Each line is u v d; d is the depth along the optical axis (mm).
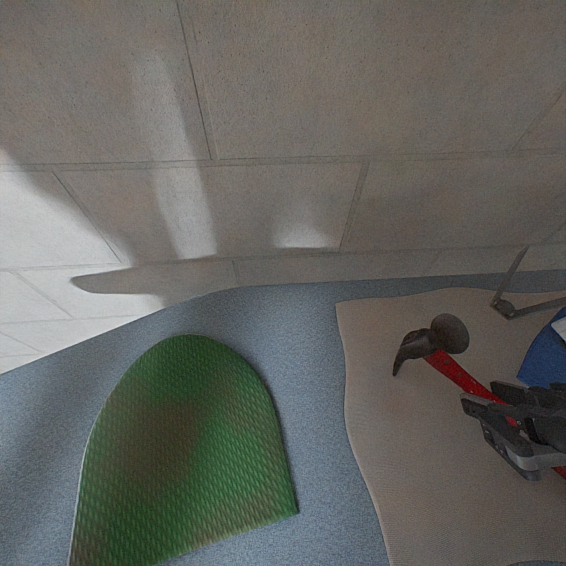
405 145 376
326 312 416
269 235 501
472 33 284
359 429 333
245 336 394
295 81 305
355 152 380
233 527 278
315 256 561
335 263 585
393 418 341
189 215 449
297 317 411
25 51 271
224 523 280
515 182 443
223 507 286
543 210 501
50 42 266
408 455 321
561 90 337
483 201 471
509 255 608
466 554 279
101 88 297
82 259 516
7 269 524
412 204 465
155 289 615
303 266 585
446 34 282
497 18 277
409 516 292
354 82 310
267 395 348
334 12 262
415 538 284
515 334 402
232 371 359
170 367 360
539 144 392
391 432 333
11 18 253
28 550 276
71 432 328
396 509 295
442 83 318
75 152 351
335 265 591
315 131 352
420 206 470
